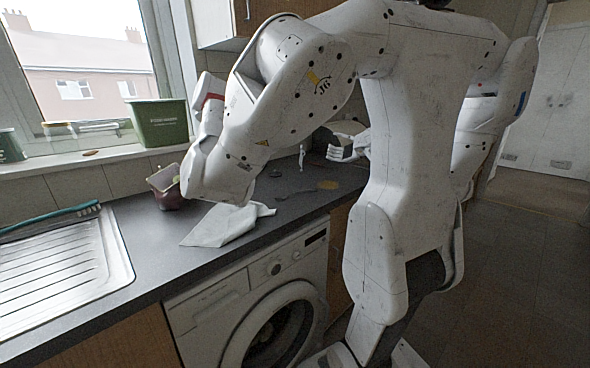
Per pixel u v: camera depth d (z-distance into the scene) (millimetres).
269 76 303
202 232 662
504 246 1997
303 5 846
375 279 437
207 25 826
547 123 3449
